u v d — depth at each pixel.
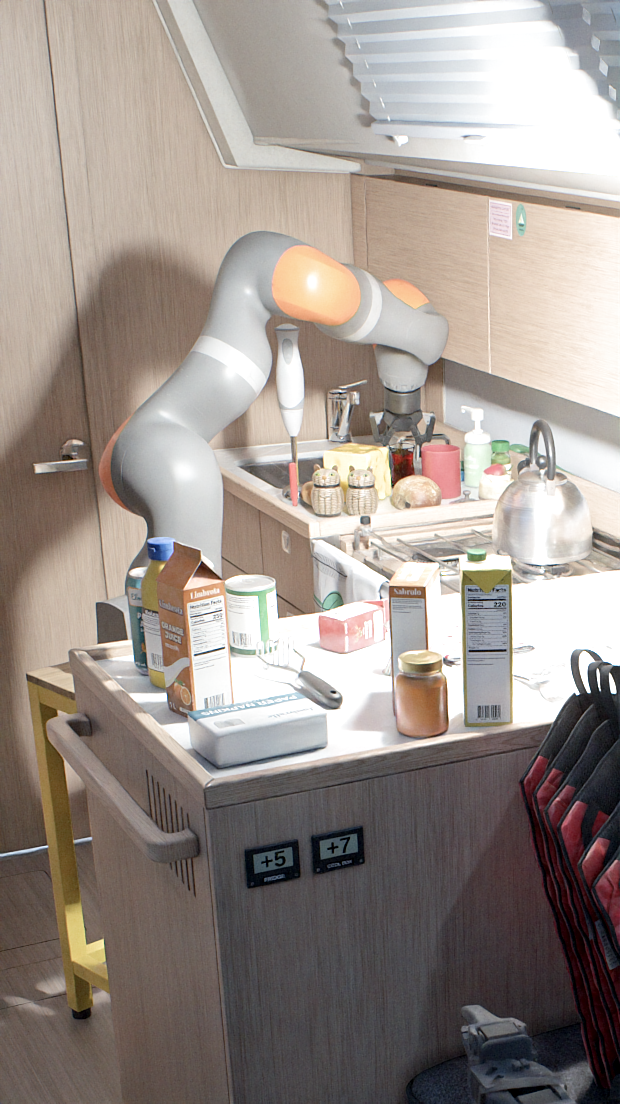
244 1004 2.341
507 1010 2.571
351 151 3.345
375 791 2.325
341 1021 2.429
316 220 4.028
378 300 3.338
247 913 2.293
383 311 3.360
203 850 2.265
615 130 2.397
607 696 2.326
